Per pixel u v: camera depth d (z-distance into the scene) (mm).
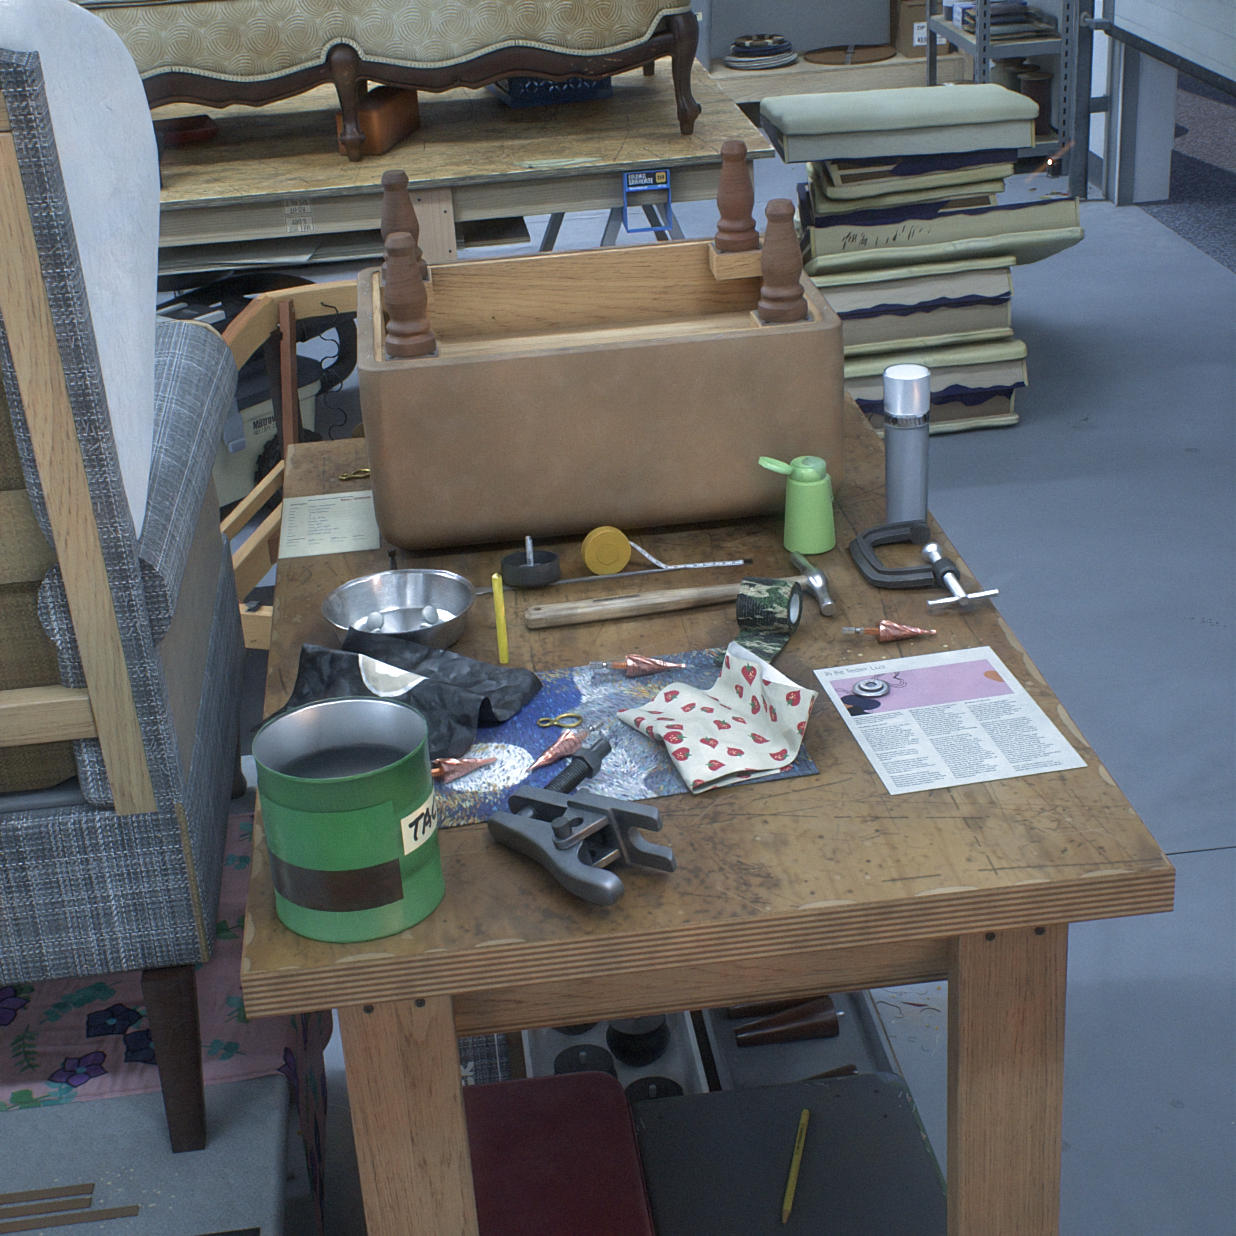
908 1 8068
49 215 1571
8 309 1610
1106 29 6429
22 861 1894
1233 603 3975
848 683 1880
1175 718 3577
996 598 4061
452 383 2107
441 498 2157
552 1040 2496
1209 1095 2667
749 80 7979
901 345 4792
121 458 1723
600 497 2177
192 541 1953
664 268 2468
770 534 2207
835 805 1687
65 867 1902
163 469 1951
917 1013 2860
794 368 2141
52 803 1896
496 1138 2023
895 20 8214
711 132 4674
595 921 1554
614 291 2473
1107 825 1633
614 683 1907
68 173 1602
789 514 2145
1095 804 1663
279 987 1527
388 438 2124
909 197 5247
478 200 4504
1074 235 4782
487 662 1967
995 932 1650
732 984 1735
